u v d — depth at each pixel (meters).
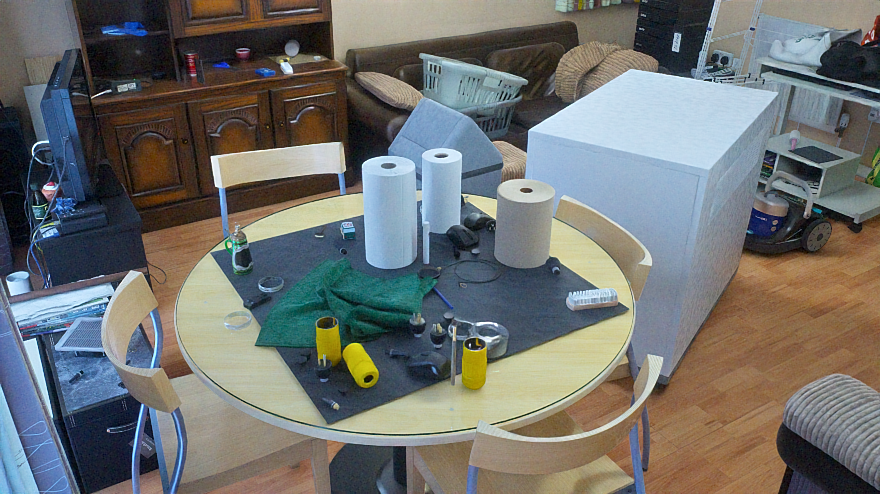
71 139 2.883
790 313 3.243
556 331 1.800
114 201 3.159
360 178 4.523
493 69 4.795
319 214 2.378
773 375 2.863
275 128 4.017
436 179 2.166
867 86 3.633
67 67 3.052
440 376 1.621
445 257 2.119
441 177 2.160
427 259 2.078
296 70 3.995
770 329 3.135
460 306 1.895
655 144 2.441
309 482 2.370
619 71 4.631
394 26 4.673
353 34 4.551
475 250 2.121
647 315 2.583
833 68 3.723
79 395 2.244
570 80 4.807
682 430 2.591
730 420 2.637
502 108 4.320
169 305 3.271
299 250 2.151
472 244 2.167
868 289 3.423
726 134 2.530
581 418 2.642
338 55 4.557
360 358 1.615
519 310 1.880
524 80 4.298
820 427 1.684
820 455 1.697
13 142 3.527
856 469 1.613
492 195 3.147
